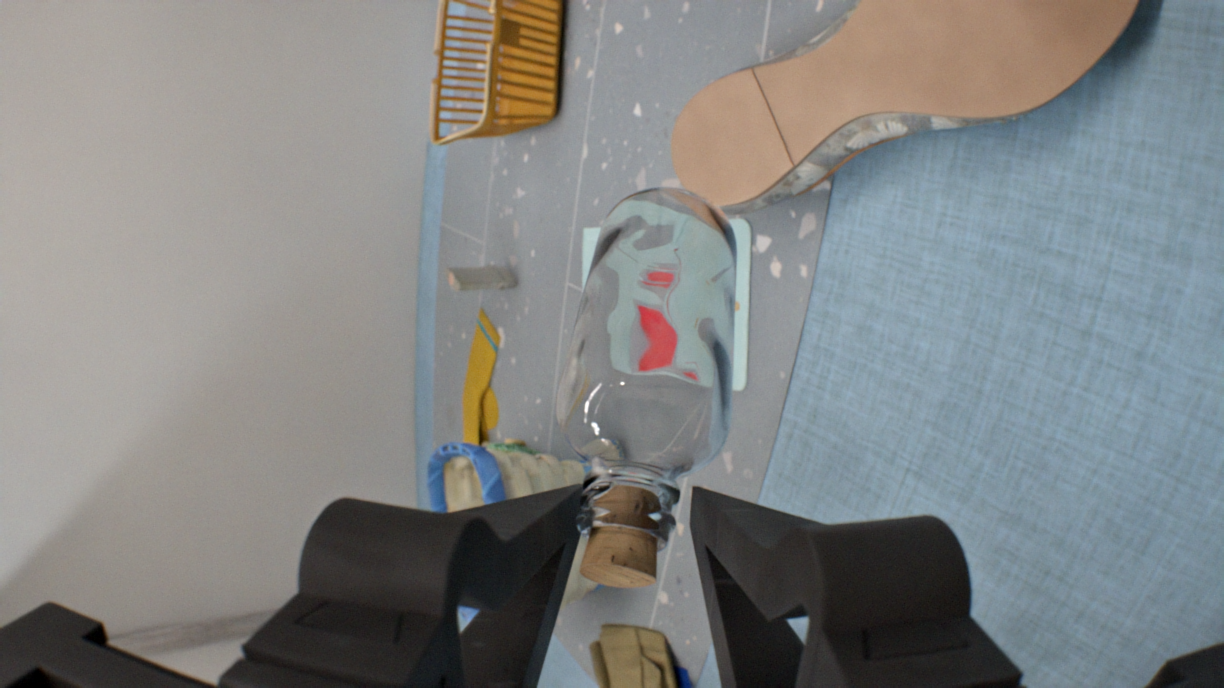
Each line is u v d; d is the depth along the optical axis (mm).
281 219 691
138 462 647
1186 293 155
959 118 195
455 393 749
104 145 509
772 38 306
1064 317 199
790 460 329
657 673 419
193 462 703
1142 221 167
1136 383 174
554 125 503
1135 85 159
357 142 720
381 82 709
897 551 58
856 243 283
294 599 56
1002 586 223
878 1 201
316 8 616
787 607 65
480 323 656
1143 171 164
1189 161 148
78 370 562
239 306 690
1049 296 204
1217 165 139
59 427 558
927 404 257
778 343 329
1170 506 161
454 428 766
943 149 237
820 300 304
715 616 101
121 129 517
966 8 177
